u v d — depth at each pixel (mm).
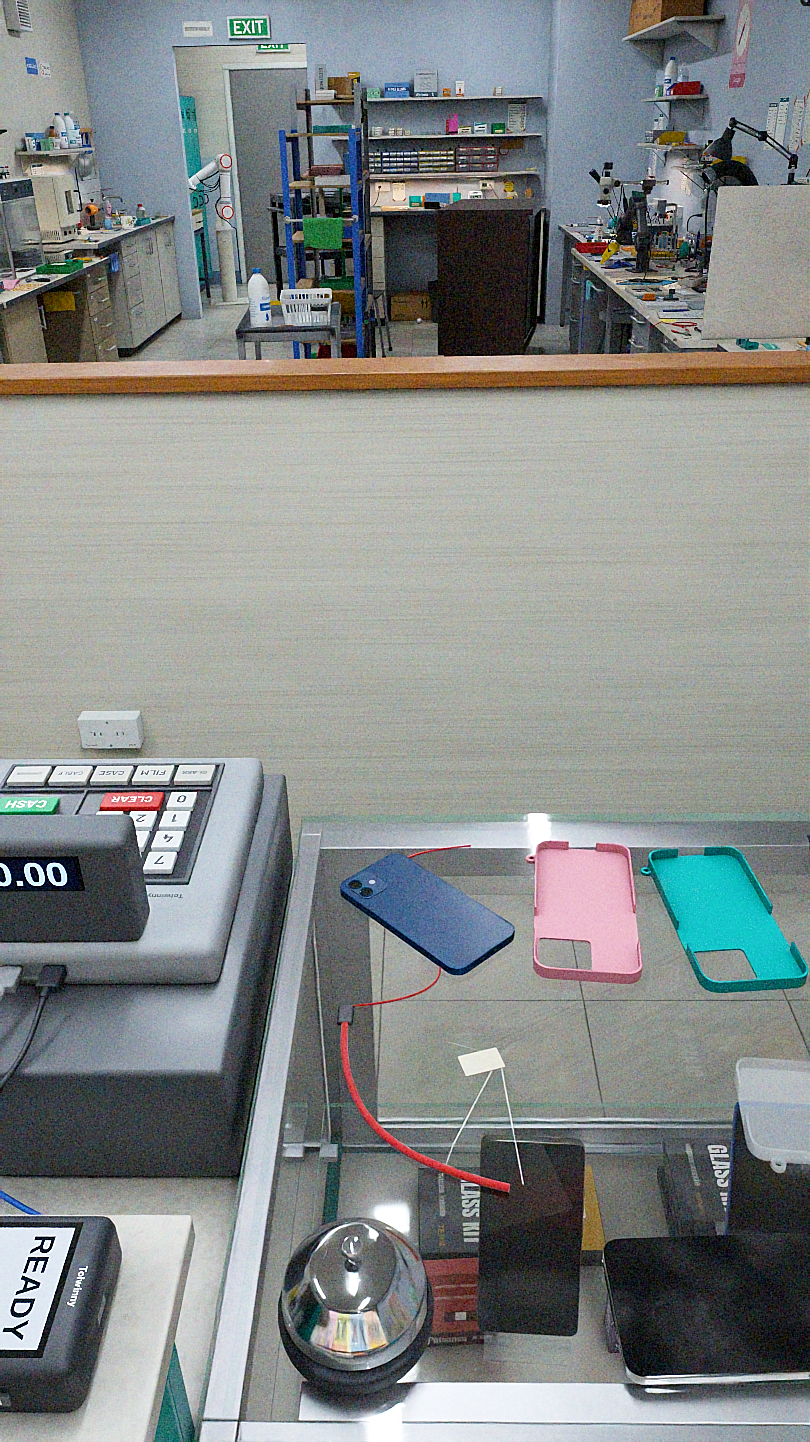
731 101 6086
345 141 8865
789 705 2113
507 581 1988
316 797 2244
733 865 910
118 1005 705
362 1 8372
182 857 786
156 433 1858
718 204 3766
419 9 8392
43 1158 696
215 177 11147
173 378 1796
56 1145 689
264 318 4226
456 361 1850
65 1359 437
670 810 2246
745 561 1961
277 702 2129
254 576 1992
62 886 681
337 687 2109
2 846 667
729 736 2151
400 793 2235
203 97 10781
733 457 1863
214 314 9819
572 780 2212
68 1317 452
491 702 2121
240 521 1938
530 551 1958
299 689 2113
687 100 7096
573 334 7038
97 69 8634
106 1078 656
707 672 2078
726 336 3991
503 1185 636
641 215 5609
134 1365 467
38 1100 668
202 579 1997
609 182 7388
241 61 10617
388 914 853
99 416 1845
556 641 2050
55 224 6948
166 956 704
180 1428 504
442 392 1815
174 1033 682
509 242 6767
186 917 728
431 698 2118
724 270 3875
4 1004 708
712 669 2075
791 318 3955
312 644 2062
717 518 1920
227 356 8000
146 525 1945
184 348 8325
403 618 2031
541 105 8710
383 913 854
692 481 1886
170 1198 695
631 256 6458
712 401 1815
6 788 874
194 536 1954
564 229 8150
